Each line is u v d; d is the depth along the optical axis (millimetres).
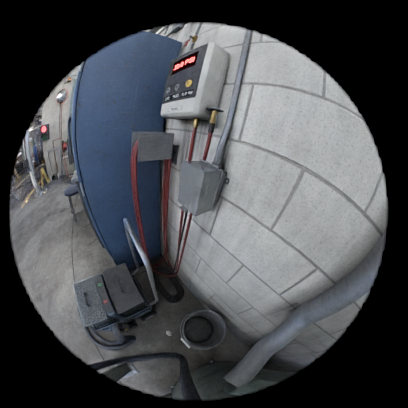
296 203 254
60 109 1111
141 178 645
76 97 176
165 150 481
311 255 240
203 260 666
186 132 472
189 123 442
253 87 211
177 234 814
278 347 161
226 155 373
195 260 737
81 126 276
